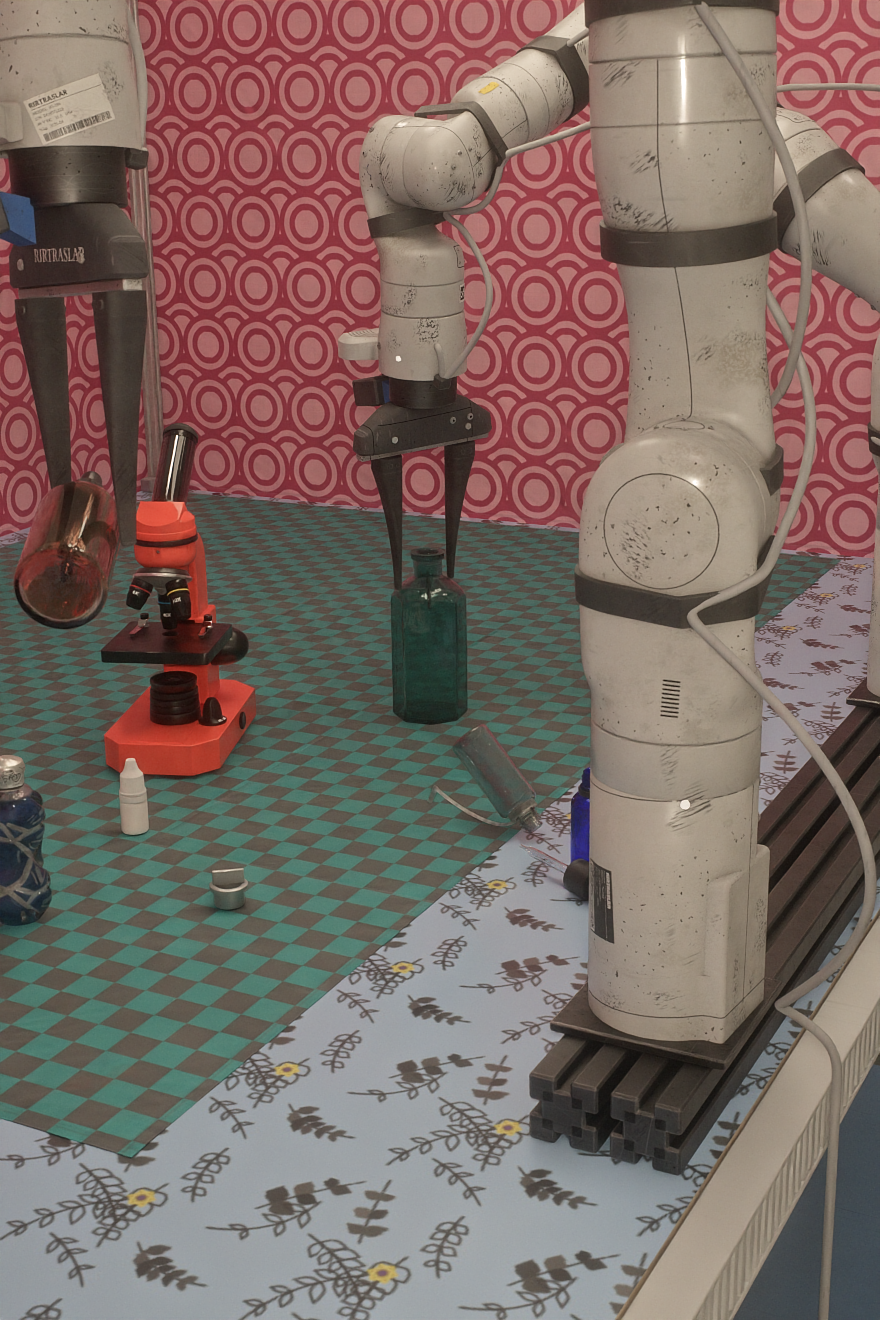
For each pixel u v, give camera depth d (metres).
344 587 2.076
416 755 1.547
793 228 1.520
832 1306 1.882
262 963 1.182
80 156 0.888
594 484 0.918
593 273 2.236
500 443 2.358
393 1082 1.039
